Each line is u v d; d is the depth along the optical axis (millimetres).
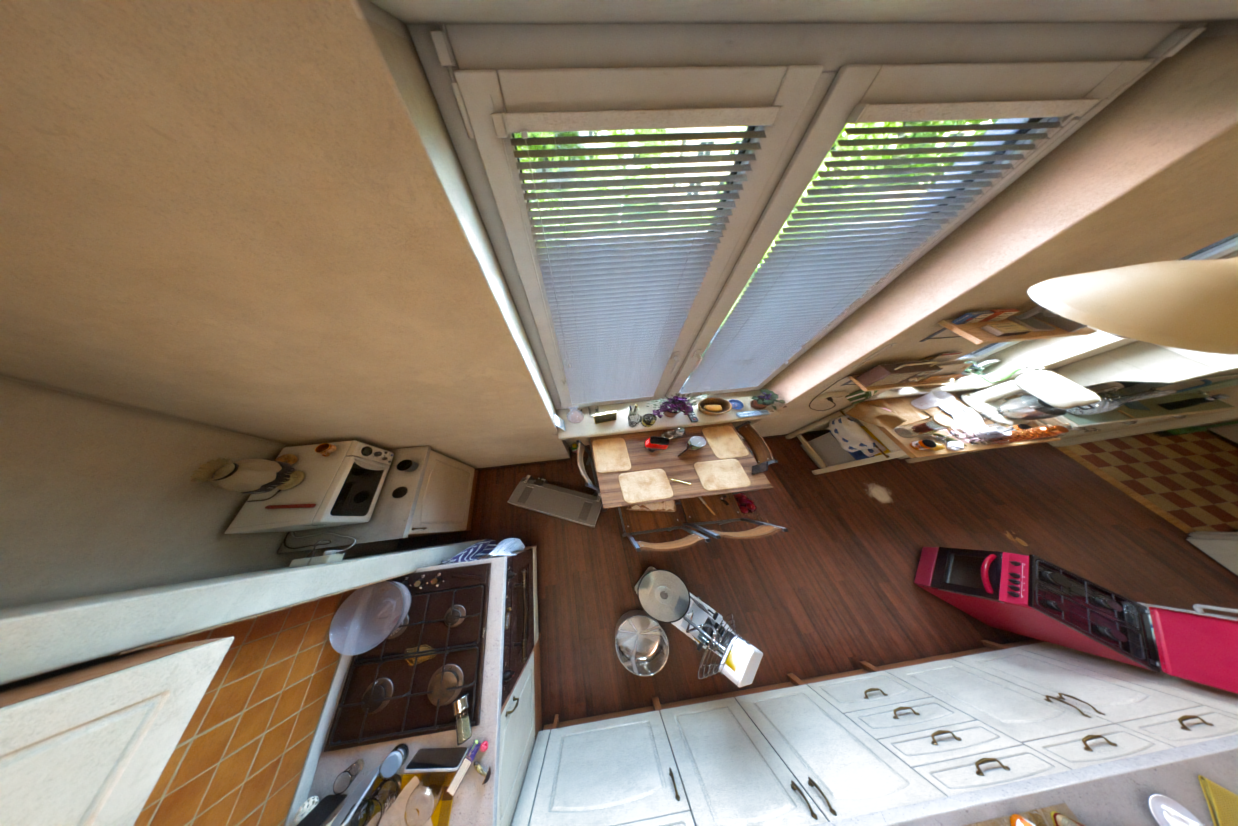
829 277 927
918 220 765
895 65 480
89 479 786
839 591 1703
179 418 980
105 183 381
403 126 363
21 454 698
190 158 368
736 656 984
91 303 541
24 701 324
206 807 610
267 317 621
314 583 747
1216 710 951
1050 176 666
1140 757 820
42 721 326
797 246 794
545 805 917
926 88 512
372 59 311
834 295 999
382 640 1000
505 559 1184
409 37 400
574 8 341
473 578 1118
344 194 425
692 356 1314
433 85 450
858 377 1289
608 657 1516
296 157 379
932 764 891
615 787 948
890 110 517
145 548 861
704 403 1762
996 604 1375
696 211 668
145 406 887
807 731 1075
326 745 835
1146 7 387
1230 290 477
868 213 716
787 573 1770
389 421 1212
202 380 799
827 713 1150
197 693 447
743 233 764
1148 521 1951
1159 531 1907
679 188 613
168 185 391
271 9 275
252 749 700
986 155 628
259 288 553
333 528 1271
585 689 1435
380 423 1221
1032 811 746
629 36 428
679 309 978
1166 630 1149
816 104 529
